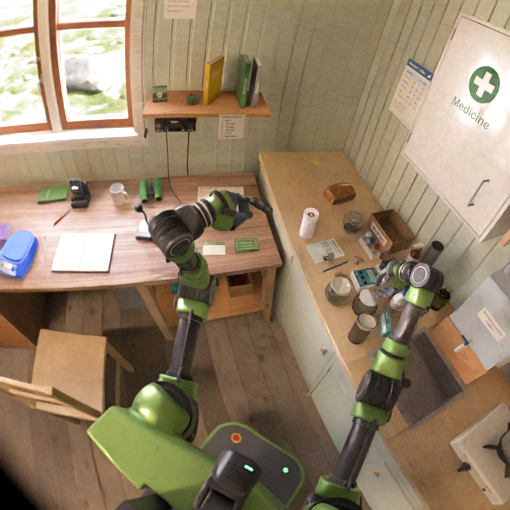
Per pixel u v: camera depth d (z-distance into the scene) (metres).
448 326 0.991
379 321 1.051
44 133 0.923
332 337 0.942
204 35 1.130
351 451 0.505
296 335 1.377
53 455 0.437
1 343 0.617
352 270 1.219
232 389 1.269
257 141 1.639
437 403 0.923
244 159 1.677
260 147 1.679
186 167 1.495
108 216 1.076
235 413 1.164
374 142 1.684
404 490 0.632
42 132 0.914
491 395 0.881
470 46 0.871
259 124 1.577
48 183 1.024
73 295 1.195
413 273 0.782
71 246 0.854
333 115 1.788
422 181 1.369
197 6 1.030
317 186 1.599
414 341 1.119
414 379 0.993
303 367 1.353
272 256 1.299
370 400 0.605
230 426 0.943
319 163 1.773
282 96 1.547
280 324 1.689
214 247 1.215
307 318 1.190
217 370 1.323
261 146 1.674
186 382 0.516
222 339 1.489
